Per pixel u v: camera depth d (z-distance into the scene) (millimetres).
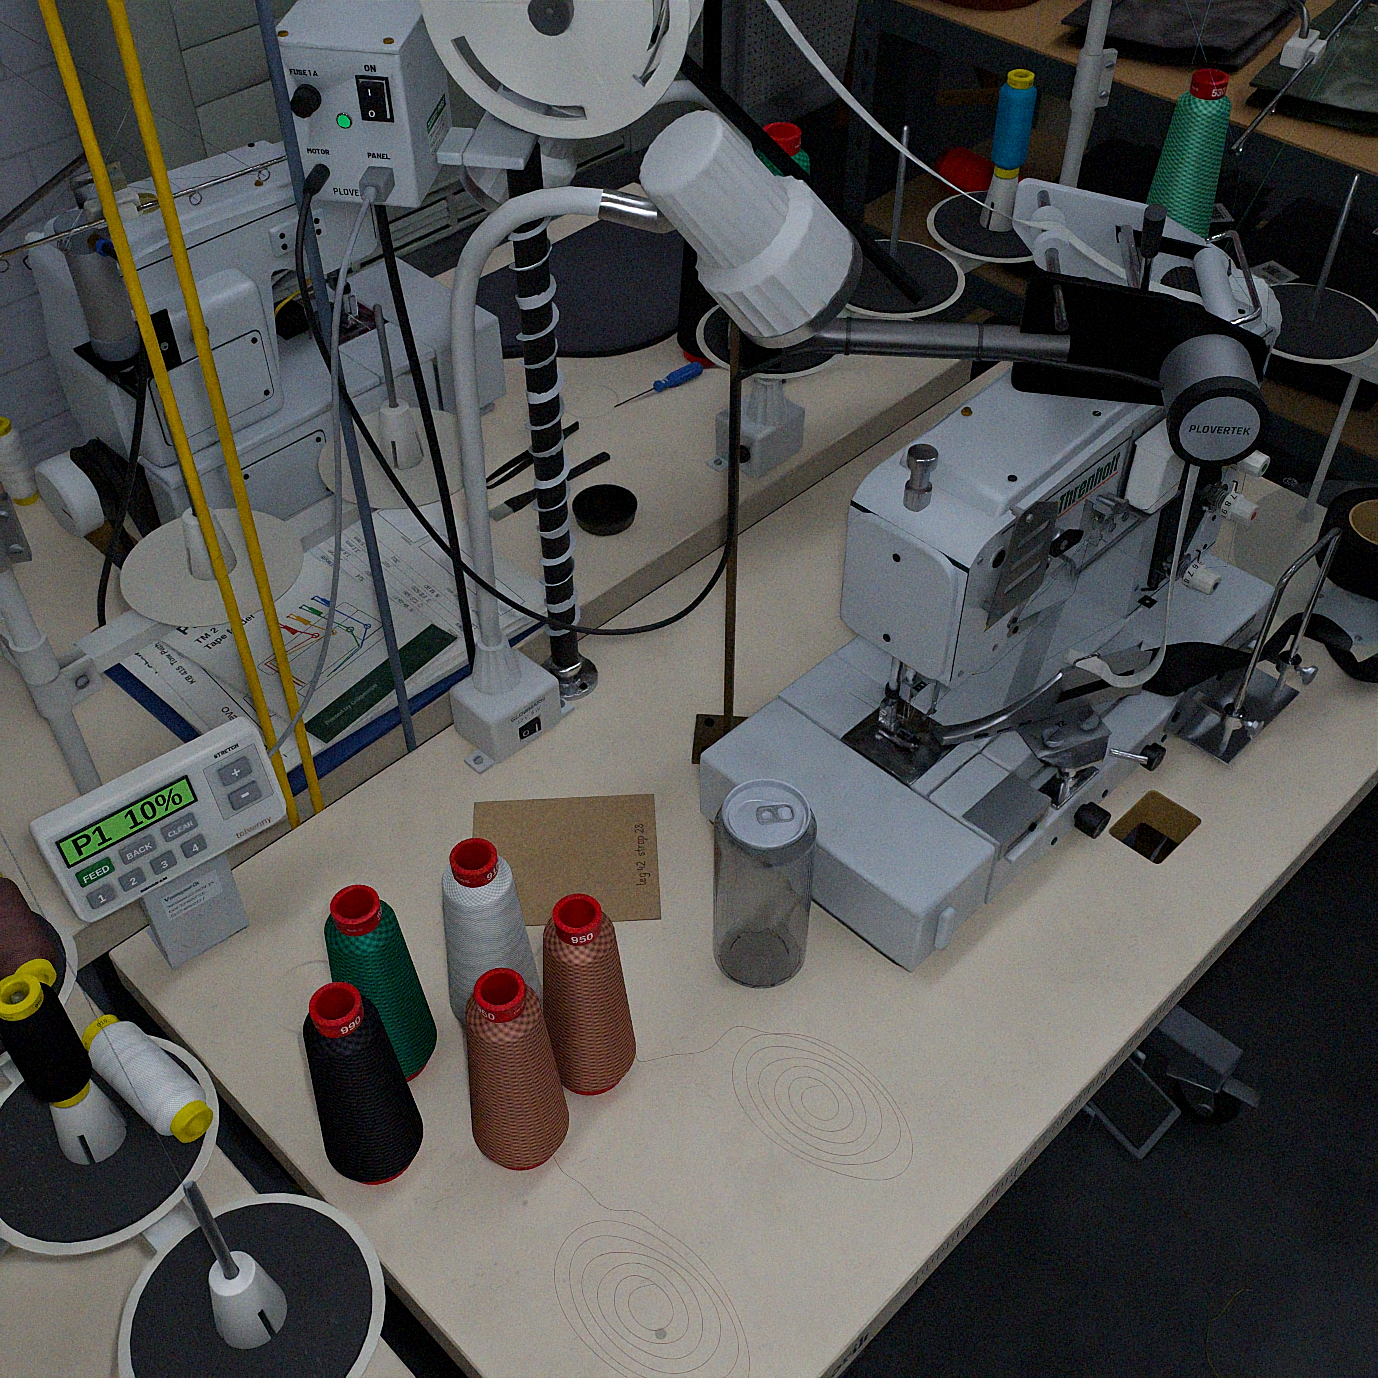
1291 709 1255
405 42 853
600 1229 949
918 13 1891
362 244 1375
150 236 1230
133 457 1141
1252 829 1168
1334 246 1265
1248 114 1685
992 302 2041
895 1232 947
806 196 850
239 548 1093
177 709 1229
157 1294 748
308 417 1369
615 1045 975
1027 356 939
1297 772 1208
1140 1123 1630
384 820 1176
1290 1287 1696
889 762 1106
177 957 1077
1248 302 1139
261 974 1079
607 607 1374
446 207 2762
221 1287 704
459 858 949
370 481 1146
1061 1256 1720
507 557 1357
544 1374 889
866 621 1039
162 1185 787
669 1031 1046
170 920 1051
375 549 1089
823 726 1133
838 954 1090
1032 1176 1786
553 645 1244
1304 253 1933
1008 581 977
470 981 991
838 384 1577
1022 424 1004
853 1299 918
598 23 844
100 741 1234
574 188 861
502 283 1694
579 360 1608
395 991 949
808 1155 983
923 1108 1006
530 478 1470
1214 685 1232
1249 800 1188
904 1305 1682
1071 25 1787
